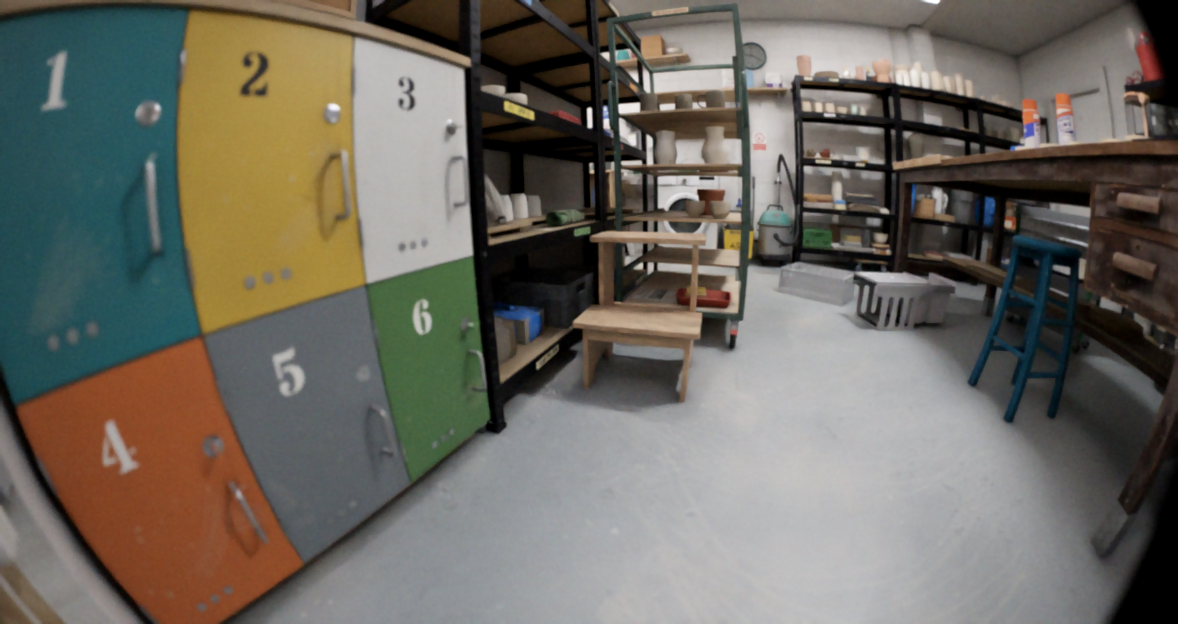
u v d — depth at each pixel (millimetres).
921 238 2561
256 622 356
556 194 2214
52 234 156
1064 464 289
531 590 528
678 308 1373
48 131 126
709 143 1440
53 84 112
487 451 937
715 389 1179
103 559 156
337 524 538
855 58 2542
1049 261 467
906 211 1637
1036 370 726
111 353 235
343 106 514
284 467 458
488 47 1357
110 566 162
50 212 150
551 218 1363
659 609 468
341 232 550
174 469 296
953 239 2427
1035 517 253
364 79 539
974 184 1328
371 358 623
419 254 713
